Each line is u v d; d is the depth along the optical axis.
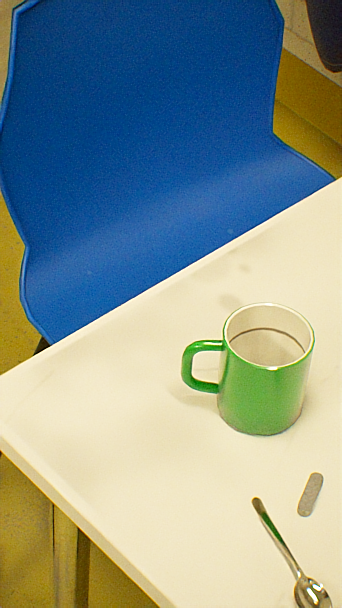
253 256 1.621
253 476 1.427
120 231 2.018
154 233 2.035
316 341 1.544
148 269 2.003
